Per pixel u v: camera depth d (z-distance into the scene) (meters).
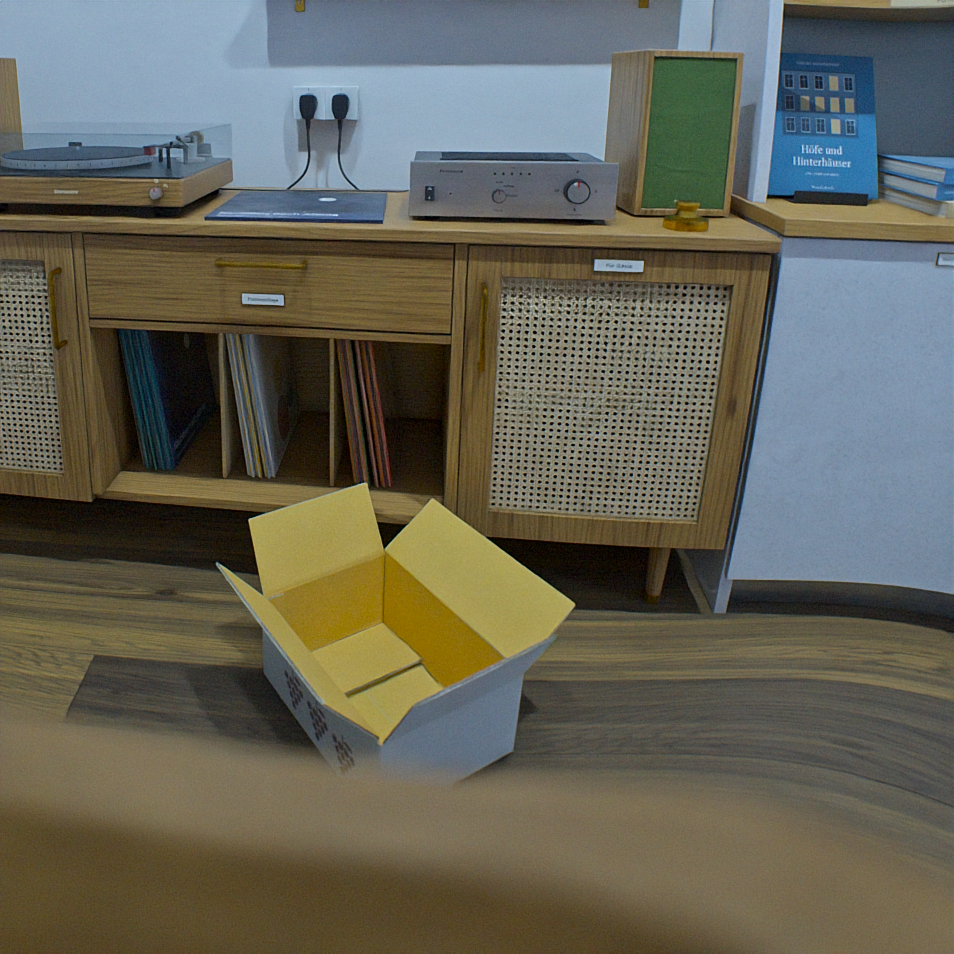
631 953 0.078
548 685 1.233
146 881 0.086
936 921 0.084
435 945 0.081
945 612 1.353
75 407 1.441
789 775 1.040
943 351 1.188
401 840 0.084
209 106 1.737
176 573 1.540
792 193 1.342
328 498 1.335
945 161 1.273
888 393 1.219
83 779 0.093
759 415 1.264
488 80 1.629
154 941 0.086
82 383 1.428
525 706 1.190
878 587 1.362
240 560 1.582
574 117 1.619
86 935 0.088
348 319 1.314
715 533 1.300
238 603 1.451
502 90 1.629
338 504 1.340
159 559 1.586
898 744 1.106
